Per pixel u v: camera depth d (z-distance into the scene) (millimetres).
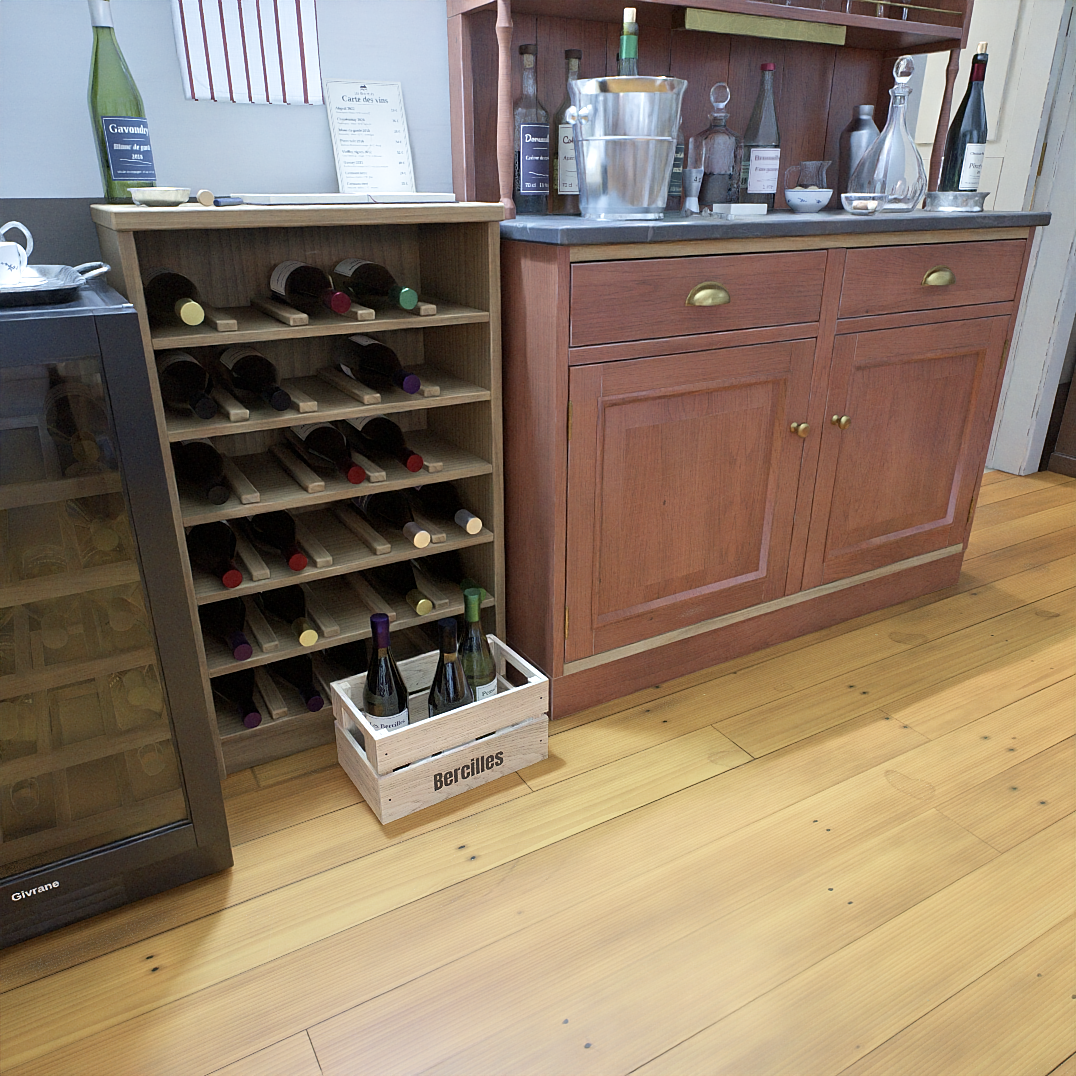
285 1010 1099
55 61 1327
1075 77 2674
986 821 1422
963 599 2178
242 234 1515
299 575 1467
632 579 1661
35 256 1399
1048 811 1444
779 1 1898
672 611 1747
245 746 1535
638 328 1467
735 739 1632
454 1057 1039
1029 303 2941
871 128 2005
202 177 1481
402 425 1792
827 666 1877
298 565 1428
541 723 1541
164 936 1207
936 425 1979
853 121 2021
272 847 1369
